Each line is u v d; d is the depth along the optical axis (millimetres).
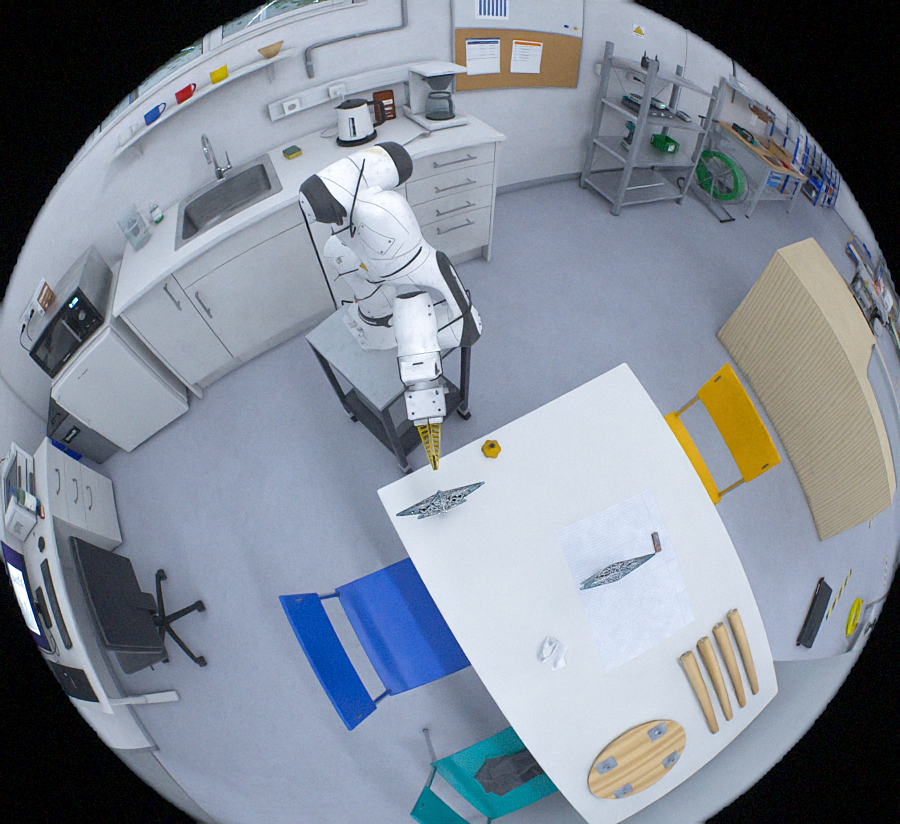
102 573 901
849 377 1096
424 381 839
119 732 813
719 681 764
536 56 1403
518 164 2304
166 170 1141
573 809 921
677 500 1010
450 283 771
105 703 663
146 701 1236
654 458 1056
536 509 1015
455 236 1943
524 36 1224
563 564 963
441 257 738
